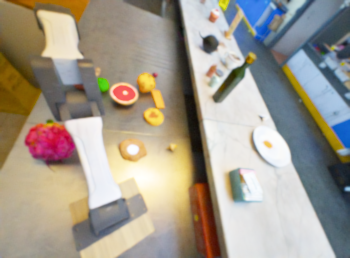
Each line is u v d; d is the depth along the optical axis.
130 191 0.475
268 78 3.673
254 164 0.520
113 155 0.526
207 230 0.442
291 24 4.265
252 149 0.555
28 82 1.243
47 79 0.237
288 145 2.564
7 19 0.912
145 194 0.503
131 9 1.064
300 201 0.517
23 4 0.863
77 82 0.295
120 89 0.614
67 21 0.315
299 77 3.891
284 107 3.224
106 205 0.318
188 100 0.806
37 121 0.487
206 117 0.545
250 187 0.391
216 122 0.552
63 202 0.414
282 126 2.800
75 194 0.432
